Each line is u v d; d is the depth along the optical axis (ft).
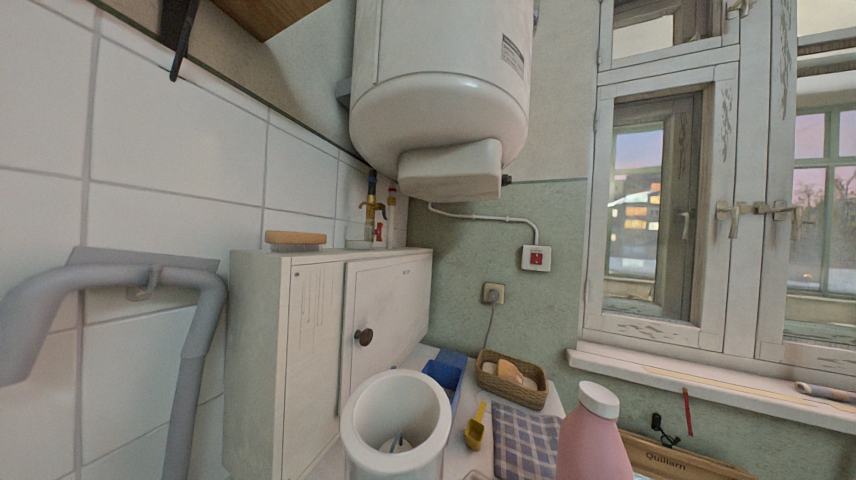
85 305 0.601
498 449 1.205
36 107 0.514
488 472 1.091
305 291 0.854
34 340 0.475
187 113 0.777
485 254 2.259
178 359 0.794
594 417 0.692
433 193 1.592
